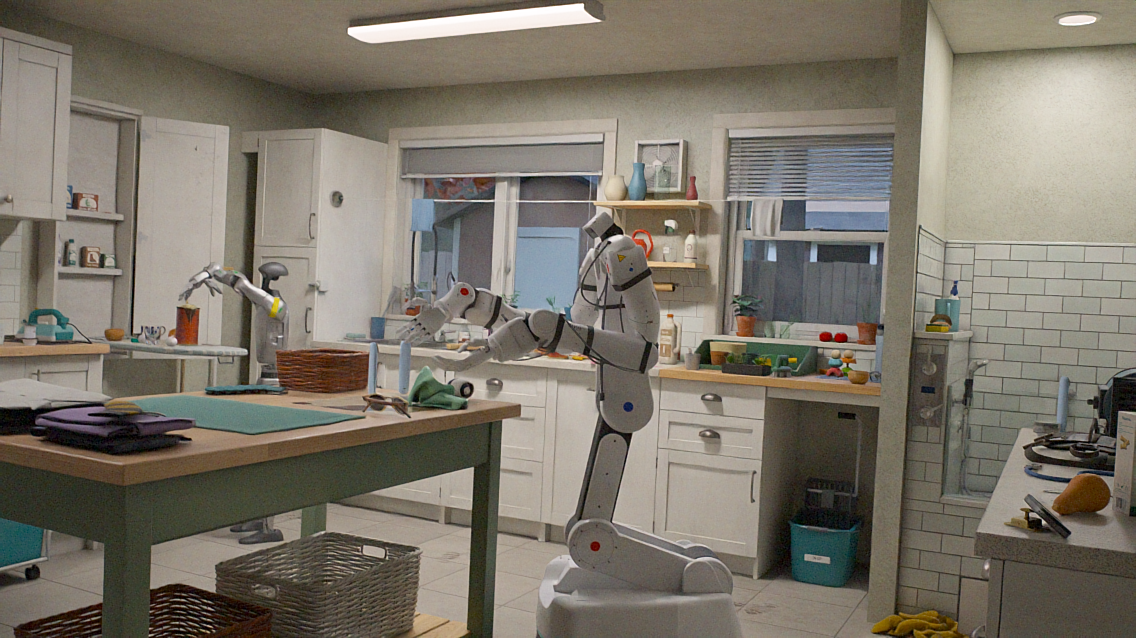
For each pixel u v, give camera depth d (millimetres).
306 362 2983
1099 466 2172
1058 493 1859
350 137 5709
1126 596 1411
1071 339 4324
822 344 4819
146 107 5174
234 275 4566
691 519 4517
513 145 5679
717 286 5070
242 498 2038
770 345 4915
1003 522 1577
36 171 4302
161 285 5053
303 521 3224
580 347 2739
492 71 5413
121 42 5014
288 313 4666
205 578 4016
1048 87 4374
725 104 5060
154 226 5020
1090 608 1432
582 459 4770
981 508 3723
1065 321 4334
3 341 4151
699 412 4490
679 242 5177
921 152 3796
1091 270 4286
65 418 1894
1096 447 2210
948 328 3877
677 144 5165
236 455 1950
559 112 5498
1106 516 1659
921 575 3820
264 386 2886
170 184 5052
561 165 5508
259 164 5709
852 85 4768
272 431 2158
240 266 5829
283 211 5636
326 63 5397
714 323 5076
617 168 5338
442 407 2717
